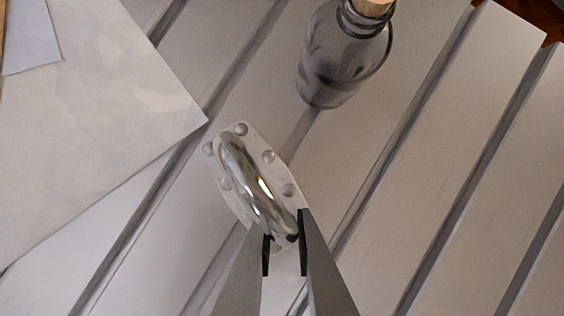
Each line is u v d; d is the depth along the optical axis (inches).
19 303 7.09
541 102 7.93
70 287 7.15
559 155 7.84
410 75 7.84
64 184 7.27
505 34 8.02
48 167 7.28
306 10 7.86
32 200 7.21
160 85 7.53
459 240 7.59
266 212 3.66
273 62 7.73
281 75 7.71
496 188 7.72
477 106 7.85
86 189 7.27
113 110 7.44
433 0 8.01
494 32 8.01
